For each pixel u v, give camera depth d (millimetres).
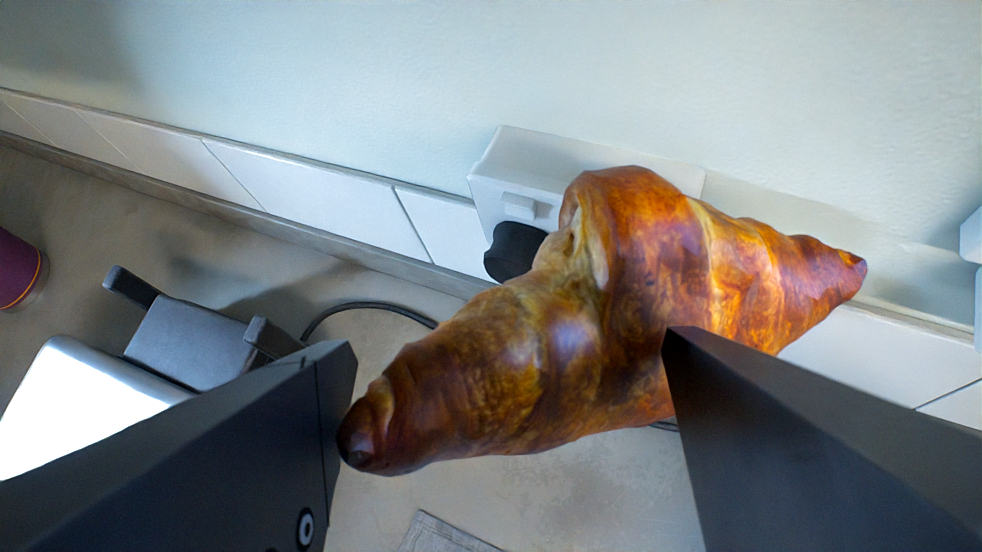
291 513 89
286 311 553
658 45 198
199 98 392
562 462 439
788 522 63
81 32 369
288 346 429
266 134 402
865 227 235
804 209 242
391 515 442
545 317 120
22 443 399
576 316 122
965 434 50
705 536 96
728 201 260
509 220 289
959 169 185
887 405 61
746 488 77
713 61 193
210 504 66
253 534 76
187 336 446
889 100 175
